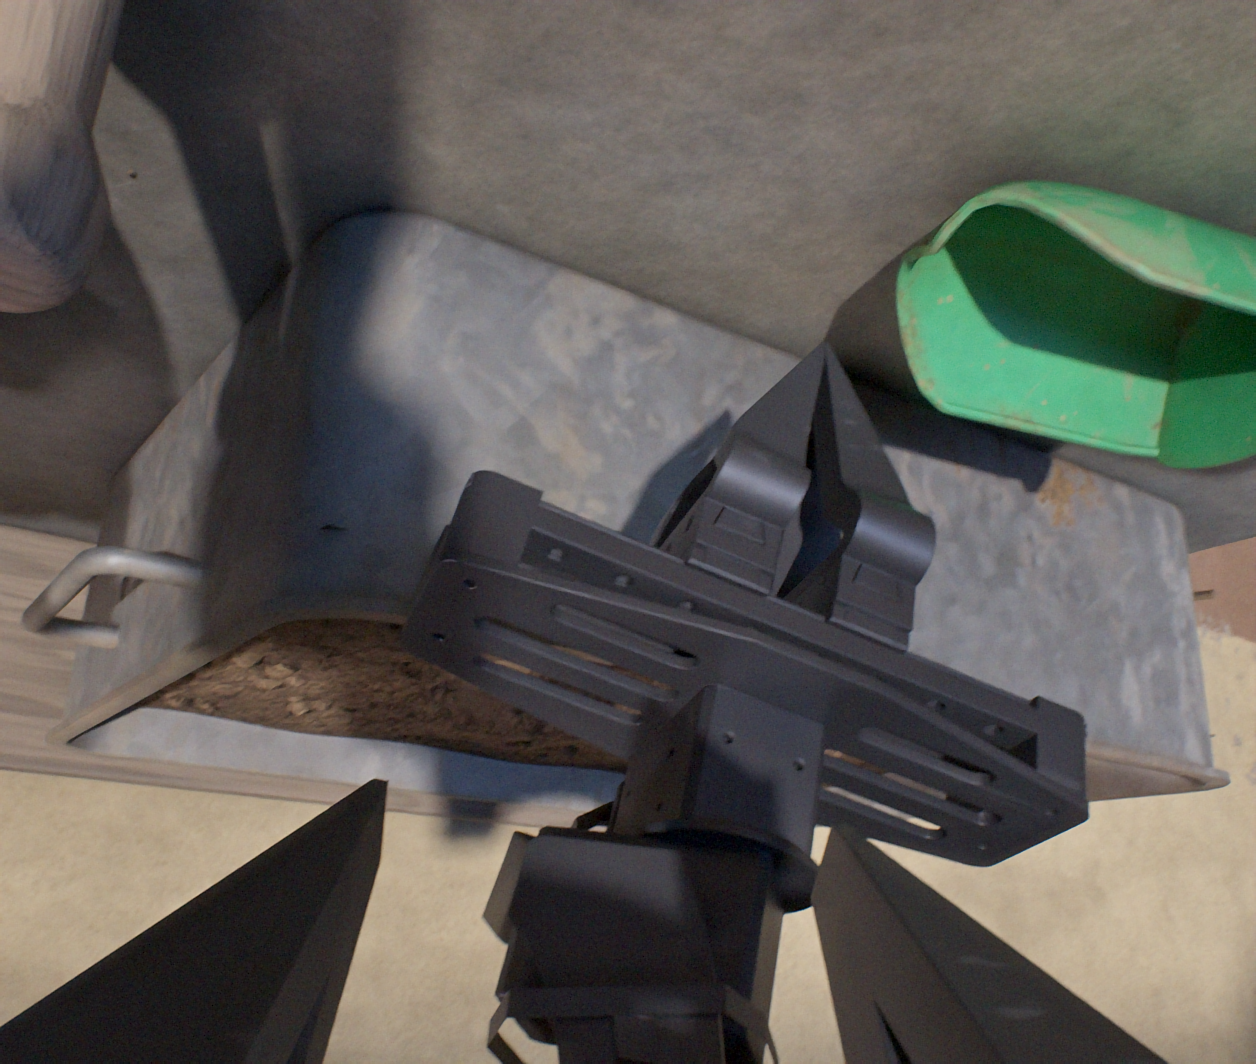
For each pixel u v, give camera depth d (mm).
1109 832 1276
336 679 555
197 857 762
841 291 441
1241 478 587
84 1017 81
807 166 373
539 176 383
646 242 416
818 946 1020
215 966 88
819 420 312
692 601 259
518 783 756
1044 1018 96
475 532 244
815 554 313
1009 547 527
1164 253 339
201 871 761
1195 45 319
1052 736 271
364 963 803
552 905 218
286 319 422
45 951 702
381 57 335
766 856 231
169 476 521
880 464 298
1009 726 271
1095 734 527
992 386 414
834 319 460
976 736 254
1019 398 418
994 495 530
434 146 371
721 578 262
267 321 443
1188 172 369
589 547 253
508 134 364
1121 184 376
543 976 210
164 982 86
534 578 239
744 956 219
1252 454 399
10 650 705
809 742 255
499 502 250
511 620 252
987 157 366
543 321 415
